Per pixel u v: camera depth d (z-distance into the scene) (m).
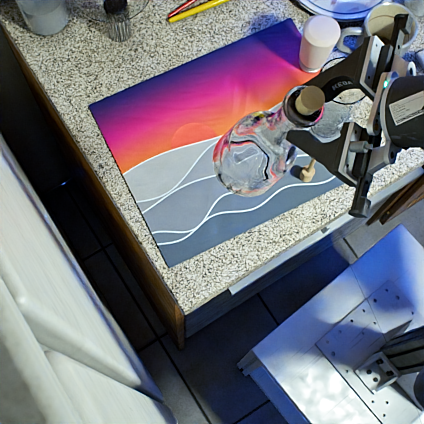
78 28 1.150
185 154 1.089
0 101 1.458
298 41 1.154
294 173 1.086
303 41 1.056
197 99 1.117
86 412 0.233
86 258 1.973
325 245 1.786
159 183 1.073
